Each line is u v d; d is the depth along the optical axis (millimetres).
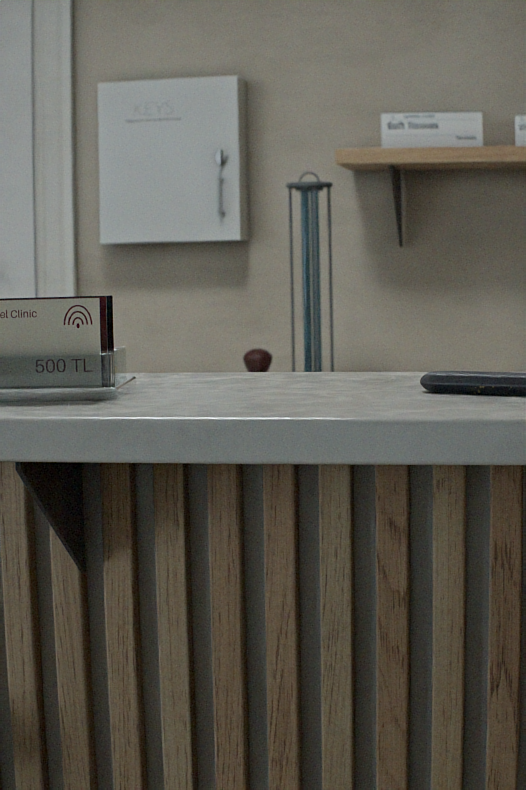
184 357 3138
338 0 2997
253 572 952
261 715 962
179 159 2994
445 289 3023
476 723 936
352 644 931
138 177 3013
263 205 3073
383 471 914
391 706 929
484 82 2961
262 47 3036
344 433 769
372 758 951
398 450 765
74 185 3137
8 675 976
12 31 3126
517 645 910
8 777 1001
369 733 950
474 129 2805
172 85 2980
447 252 3014
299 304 3081
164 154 2998
